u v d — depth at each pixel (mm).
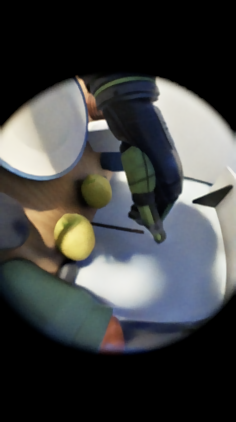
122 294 219
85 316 55
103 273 254
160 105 215
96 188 198
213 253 238
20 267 75
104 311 66
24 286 55
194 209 341
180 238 287
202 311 146
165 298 198
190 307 166
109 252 287
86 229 152
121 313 189
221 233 268
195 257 245
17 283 54
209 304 152
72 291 76
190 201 364
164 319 163
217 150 255
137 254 277
